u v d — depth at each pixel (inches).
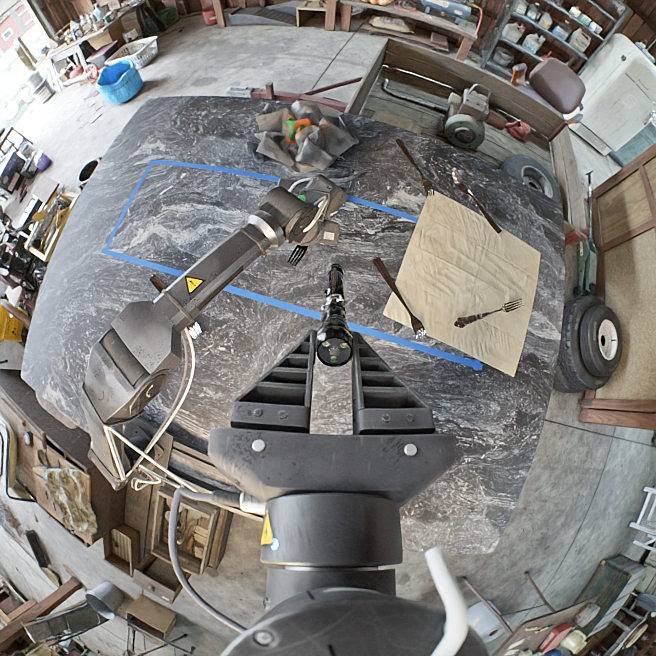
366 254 25.01
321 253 24.87
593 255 59.56
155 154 26.06
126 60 56.96
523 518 54.52
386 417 5.73
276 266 24.56
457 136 46.70
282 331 23.82
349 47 74.60
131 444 10.61
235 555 51.49
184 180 25.58
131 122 26.92
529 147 52.95
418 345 24.07
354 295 24.46
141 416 22.23
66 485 33.51
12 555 39.19
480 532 21.69
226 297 24.04
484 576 51.71
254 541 52.38
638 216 45.30
